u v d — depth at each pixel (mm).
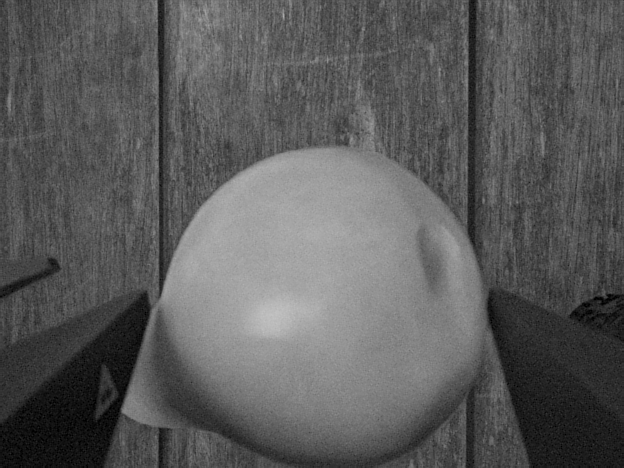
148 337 120
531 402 87
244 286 81
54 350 79
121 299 103
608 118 349
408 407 86
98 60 391
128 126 389
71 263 395
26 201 399
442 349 90
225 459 382
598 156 350
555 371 78
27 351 79
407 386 86
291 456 91
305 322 79
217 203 94
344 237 82
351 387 82
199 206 383
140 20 387
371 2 367
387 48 366
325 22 371
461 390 97
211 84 381
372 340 82
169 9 384
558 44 353
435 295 91
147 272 388
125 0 388
